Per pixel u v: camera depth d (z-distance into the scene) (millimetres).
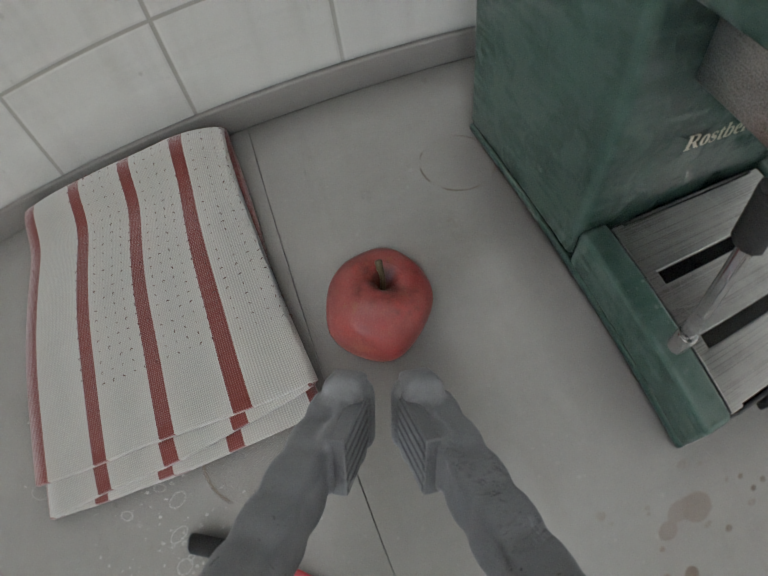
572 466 262
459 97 433
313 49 405
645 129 218
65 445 276
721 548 221
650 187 272
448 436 152
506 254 340
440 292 331
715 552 221
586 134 237
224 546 108
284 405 291
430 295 281
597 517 245
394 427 183
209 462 286
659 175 263
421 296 271
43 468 268
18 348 346
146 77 363
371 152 407
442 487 153
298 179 400
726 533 225
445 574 240
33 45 293
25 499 279
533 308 317
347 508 265
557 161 278
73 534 265
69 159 392
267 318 315
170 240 356
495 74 309
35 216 374
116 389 295
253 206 385
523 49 260
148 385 294
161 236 360
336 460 152
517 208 360
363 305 260
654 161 247
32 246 369
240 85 408
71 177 400
